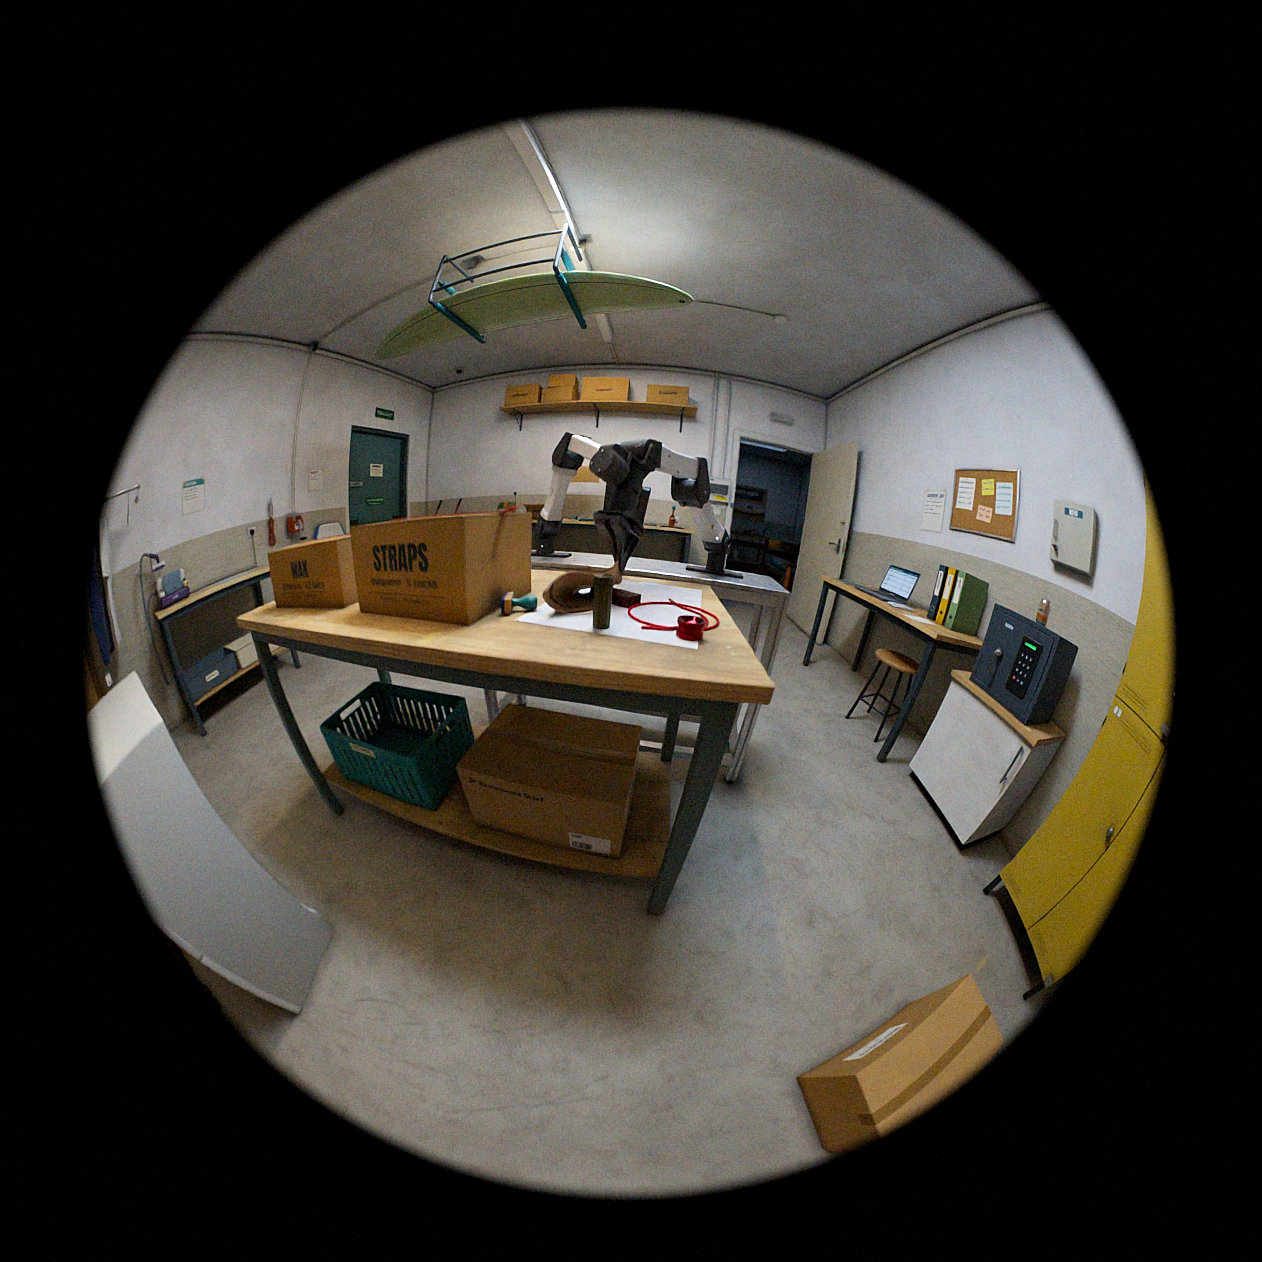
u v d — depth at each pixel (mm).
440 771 815
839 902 699
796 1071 225
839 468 2425
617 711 1686
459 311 974
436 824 740
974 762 778
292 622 437
